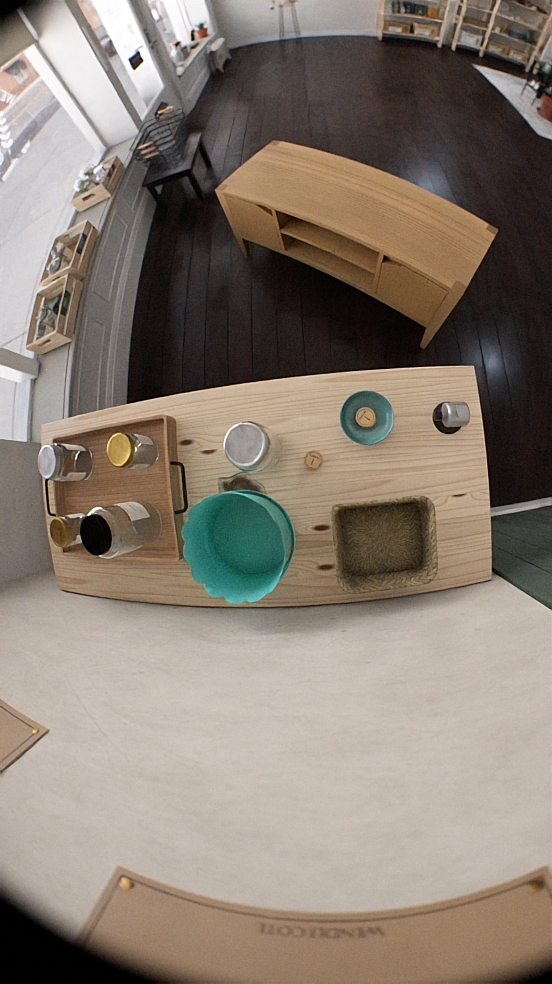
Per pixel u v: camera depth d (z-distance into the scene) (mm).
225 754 209
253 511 604
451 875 67
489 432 1417
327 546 605
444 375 617
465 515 607
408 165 1481
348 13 1206
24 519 714
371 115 1508
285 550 494
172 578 601
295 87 1532
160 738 214
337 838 117
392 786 169
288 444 612
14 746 105
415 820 127
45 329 889
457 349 1431
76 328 976
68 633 397
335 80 1539
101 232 1003
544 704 222
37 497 793
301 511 607
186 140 1174
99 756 158
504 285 1447
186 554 485
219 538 600
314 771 194
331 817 139
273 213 971
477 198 1472
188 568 602
